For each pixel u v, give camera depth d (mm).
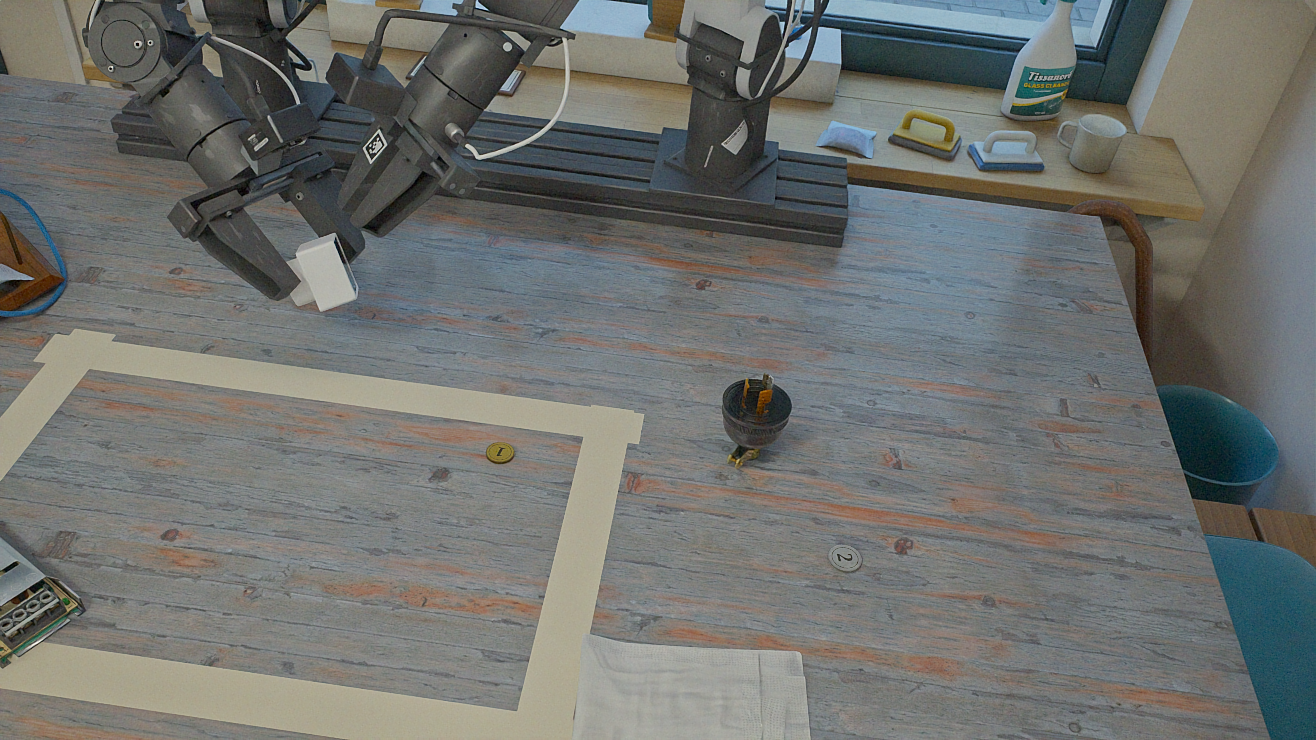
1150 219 1890
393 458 901
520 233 1149
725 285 1110
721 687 762
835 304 1102
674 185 1154
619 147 1213
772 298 1101
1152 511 925
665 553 851
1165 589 864
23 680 729
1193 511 929
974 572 861
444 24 1918
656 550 852
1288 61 1835
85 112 1256
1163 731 769
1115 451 976
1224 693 797
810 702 764
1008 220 1242
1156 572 876
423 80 844
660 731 734
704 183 1161
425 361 991
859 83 2002
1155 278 2132
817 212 1149
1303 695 1282
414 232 1135
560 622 796
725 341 1045
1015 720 766
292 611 785
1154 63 1917
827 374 1022
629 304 1075
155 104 868
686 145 1171
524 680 759
